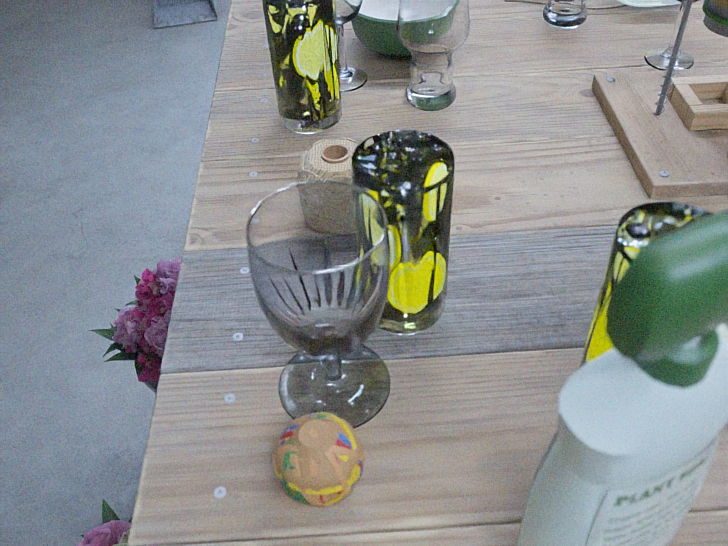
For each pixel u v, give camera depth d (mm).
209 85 2656
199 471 510
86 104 2595
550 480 366
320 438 456
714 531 465
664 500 362
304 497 461
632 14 978
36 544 1424
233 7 1042
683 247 263
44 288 1935
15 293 1925
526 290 622
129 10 3135
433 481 498
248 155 780
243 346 590
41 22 3085
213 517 485
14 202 2206
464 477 499
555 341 581
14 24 3082
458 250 661
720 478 491
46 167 2329
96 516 1462
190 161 2321
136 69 2763
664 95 751
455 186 728
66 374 1724
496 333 589
